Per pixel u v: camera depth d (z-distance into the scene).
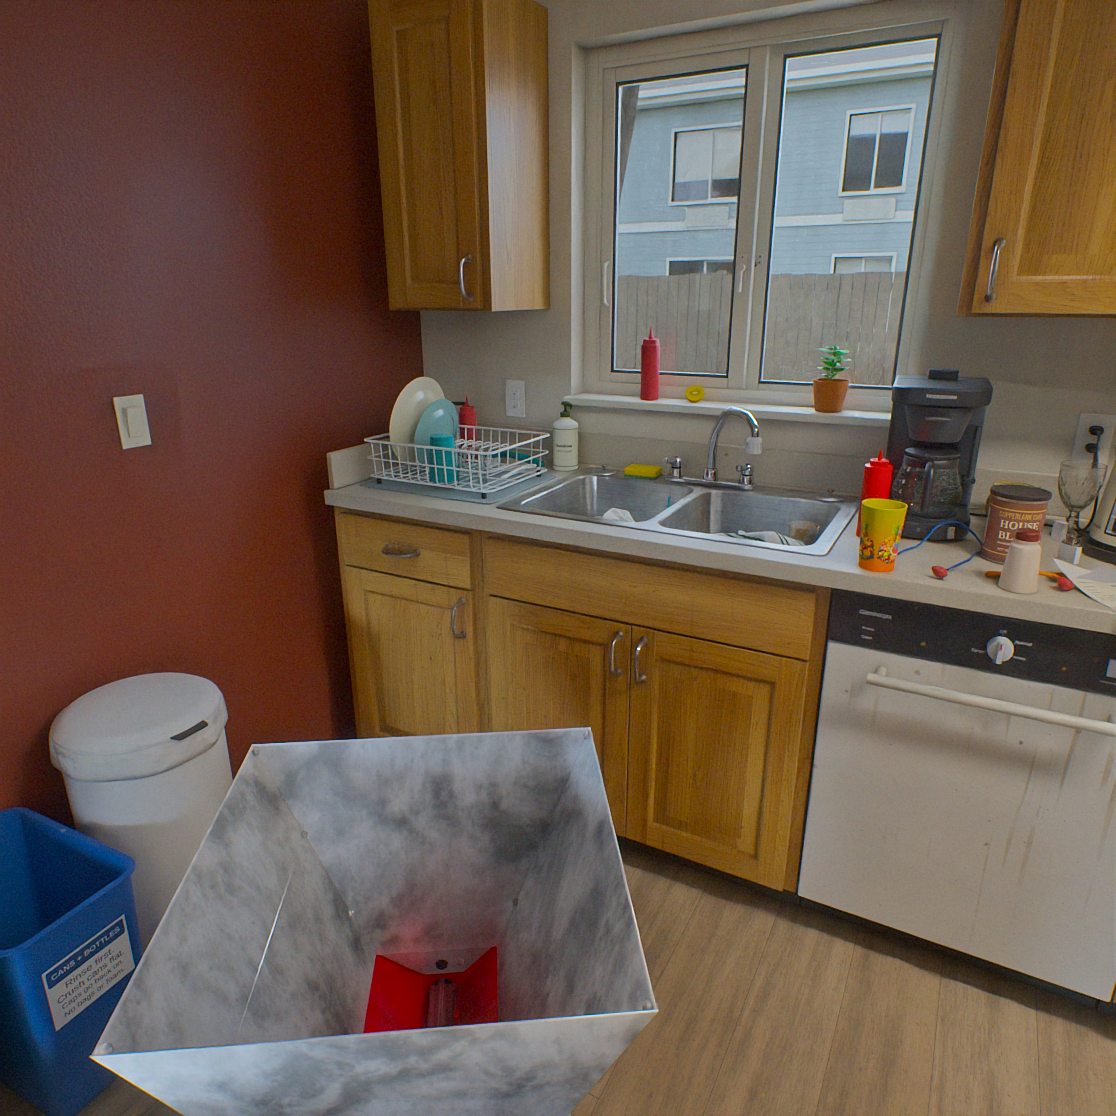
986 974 1.706
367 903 1.181
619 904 0.865
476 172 1.948
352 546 2.138
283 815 1.128
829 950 1.769
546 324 2.338
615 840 0.938
